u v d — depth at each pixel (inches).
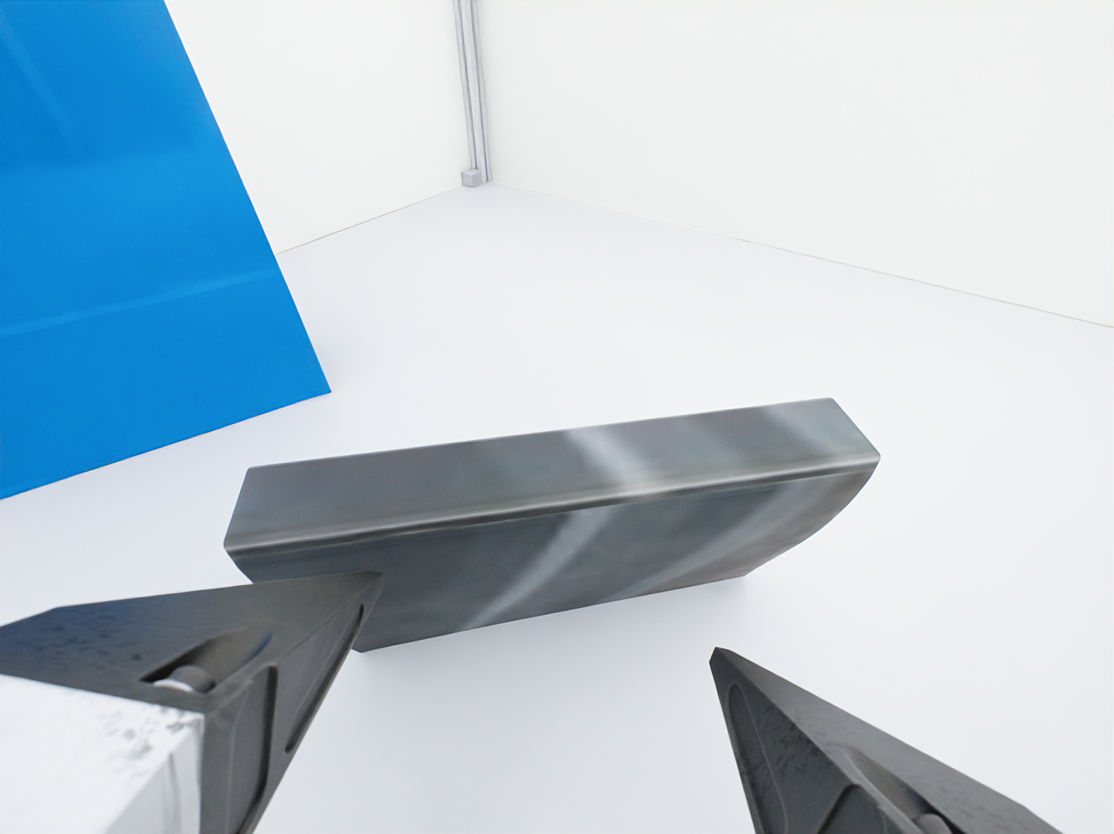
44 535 9.53
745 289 17.37
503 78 22.68
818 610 8.52
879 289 17.46
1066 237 15.09
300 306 16.22
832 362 14.08
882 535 9.69
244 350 11.13
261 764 2.74
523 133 23.70
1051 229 15.18
